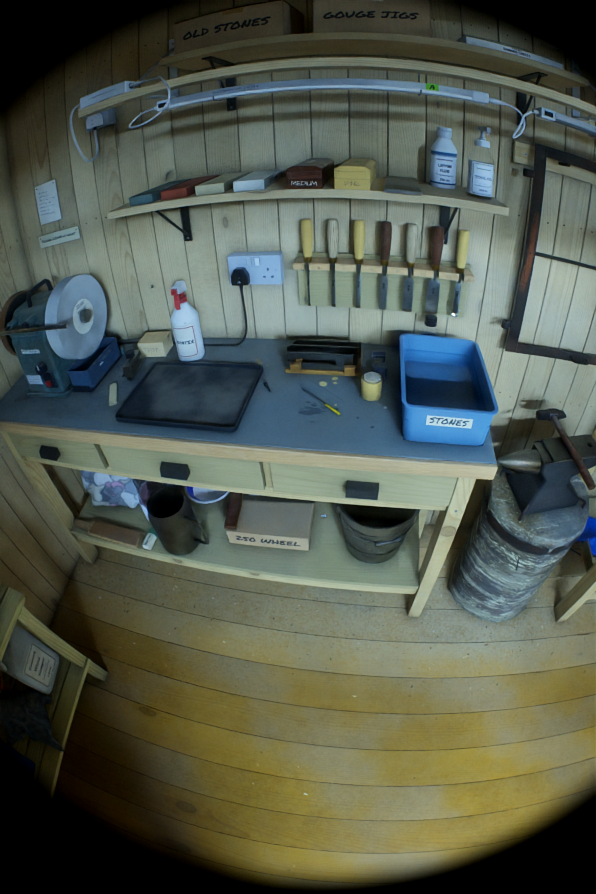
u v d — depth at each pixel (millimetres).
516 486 1156
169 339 1236
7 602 821
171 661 1315
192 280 1162
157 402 1040
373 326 1193
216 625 1441
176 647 1361
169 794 899
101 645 1330
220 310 1223
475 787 899
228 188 788
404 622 1438
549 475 1046
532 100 648
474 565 1322
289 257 1083
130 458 1045
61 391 1086
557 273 967
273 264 1063
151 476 1081
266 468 1013
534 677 1191
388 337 1210
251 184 754
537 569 1134
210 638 1399
